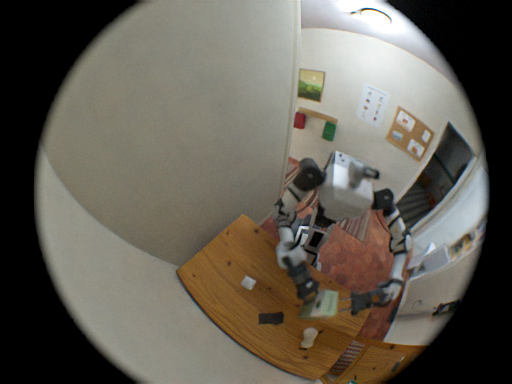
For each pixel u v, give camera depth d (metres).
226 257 0.721
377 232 1.490
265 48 0.380
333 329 0.377
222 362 0.175
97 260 0.130
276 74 0.546
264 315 0.480
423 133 0.619
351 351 0.274
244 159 0.787
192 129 0.434
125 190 0.310
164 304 0.301
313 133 2.030
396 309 0.560
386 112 0.947
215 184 0.708
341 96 1.290
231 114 0.532
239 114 0.565
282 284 0.613
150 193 0.414
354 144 1.609
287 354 0.303
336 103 1.417
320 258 1.360
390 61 0.412
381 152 1.325
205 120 0.454
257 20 0.223
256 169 0.948
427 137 0.586
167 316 0.251
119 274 0.197
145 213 0.424
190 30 0.143
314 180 0.545
